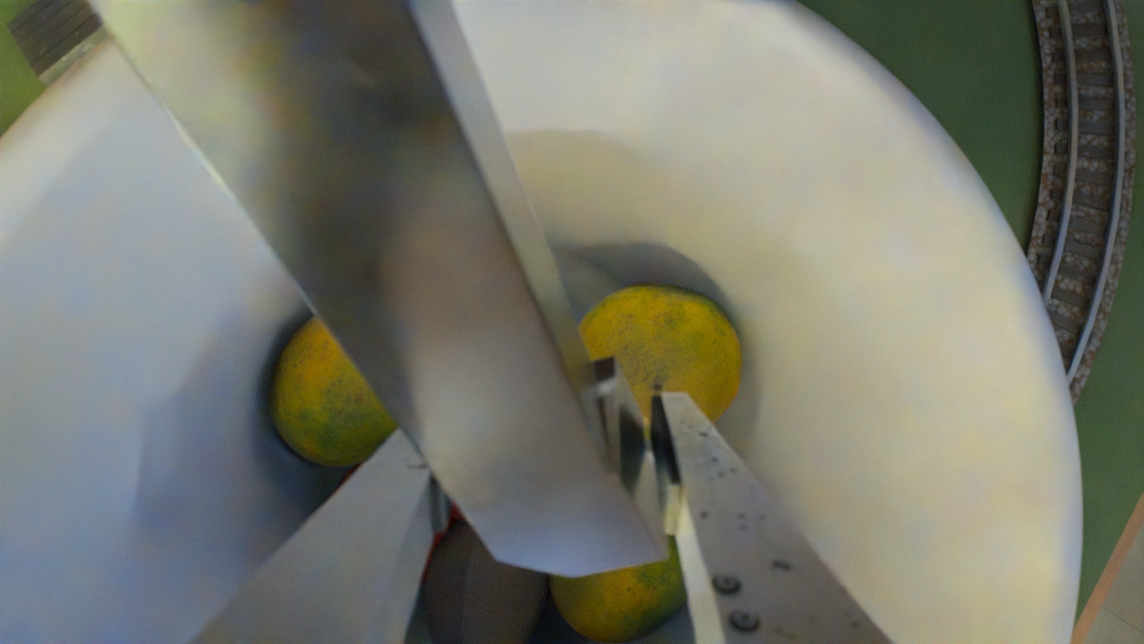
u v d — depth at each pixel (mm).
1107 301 495
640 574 319
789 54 195
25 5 435
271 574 92
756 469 354
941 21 501
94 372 216
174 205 215
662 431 131
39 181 171
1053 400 192
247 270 280
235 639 81
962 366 212
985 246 194
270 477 352
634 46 215
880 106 194
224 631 83
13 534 189
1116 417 496
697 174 277
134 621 228
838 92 196
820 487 295
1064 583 189
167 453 263
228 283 272
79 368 209
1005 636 195
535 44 221
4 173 167
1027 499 195
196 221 230
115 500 232
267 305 313
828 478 290
